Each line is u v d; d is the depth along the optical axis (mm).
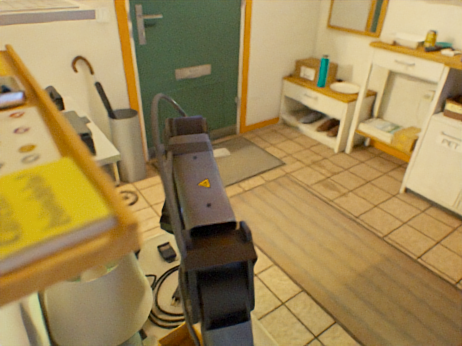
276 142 2956
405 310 1553
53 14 599
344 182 2448
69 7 626
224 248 372
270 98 3116
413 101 2539
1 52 488
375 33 2598
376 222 2081
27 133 271
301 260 1800
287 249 1866
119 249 178
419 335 1450
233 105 2903
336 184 2424
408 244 1924
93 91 2169
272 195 2287
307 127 3046
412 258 1826
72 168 215
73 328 492
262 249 1862
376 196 2310
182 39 2359
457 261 1821
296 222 2058
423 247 1906
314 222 2062
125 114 2311
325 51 3052
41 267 158
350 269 1754
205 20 2393
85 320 486
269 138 3019
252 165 2612
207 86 2659
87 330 493
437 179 2117
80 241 173
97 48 2065
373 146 2926
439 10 2222
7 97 311
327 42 3006
